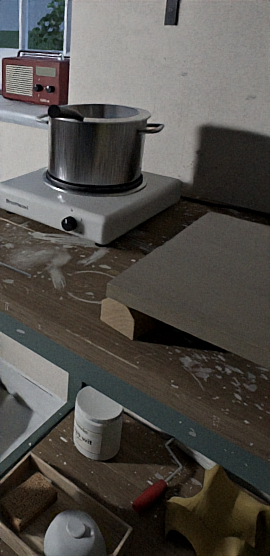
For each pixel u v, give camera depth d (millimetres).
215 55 884
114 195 799
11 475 1028
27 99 1355
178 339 536
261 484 463
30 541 924
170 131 984
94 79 1082
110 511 945
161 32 945
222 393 458
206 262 588
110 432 1068
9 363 1590
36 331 647
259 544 904
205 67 902
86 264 702
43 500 974
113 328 556
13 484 1038
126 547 908
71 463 1092
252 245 631
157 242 769
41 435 1187
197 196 967
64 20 1540
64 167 820
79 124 776
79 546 863
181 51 927
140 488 1032
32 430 1466
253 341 443
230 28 854
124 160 794
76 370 610
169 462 1092
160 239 780
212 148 931
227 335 455
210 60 892
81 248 751
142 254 730
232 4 842
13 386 1583
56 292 630
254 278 550
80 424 1092
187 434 511
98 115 911
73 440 1151
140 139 804
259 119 858
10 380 1587
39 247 756
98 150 781
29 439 1176
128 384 553
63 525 898
